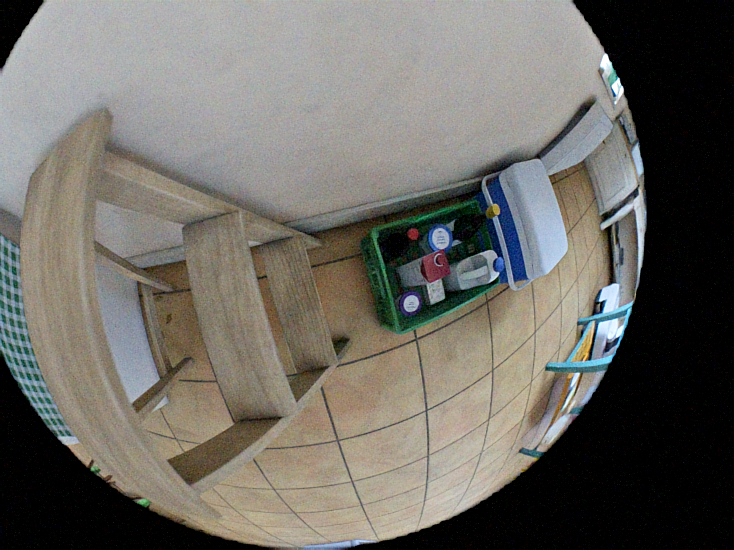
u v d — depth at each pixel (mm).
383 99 293
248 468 482
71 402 51
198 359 666
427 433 530
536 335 613
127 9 85
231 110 255
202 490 65
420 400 598
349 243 798
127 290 666
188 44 153
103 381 71
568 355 480
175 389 613
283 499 385
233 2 128
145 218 440
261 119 285
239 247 333
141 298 729
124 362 479
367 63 228
